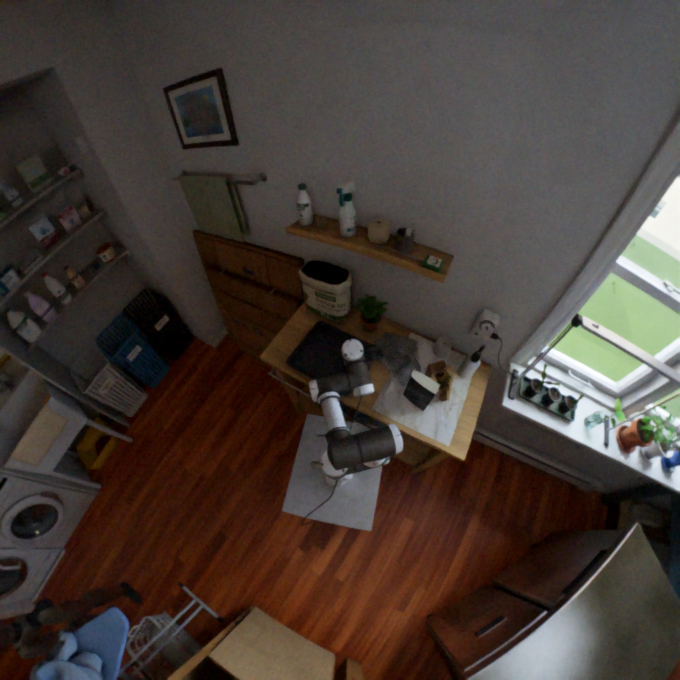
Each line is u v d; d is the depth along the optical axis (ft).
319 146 2.476
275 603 3.852
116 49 1.856
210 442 5.759
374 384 3.581
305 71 1.807
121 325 6.503
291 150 2.661
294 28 1.459
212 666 2.892
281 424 5.986
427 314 3.693
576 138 1.218
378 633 3.462
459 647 2.060
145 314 6.562
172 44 1.824
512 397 3.030
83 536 4.218
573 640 1.464
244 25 1.520
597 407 2.842
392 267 3.381
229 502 5.007
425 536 4.496
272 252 4.234
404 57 1.404
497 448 5.113
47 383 3.613
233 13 1.425
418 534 4.533
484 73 1.239
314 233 2.954
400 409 3.365
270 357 3.887
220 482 5.246
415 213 2.605
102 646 1.444
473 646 1.958
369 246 2.841
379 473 3.054
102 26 1.526
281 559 4.367
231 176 3.409
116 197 3.345
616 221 1.398
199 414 6.155
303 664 2.531
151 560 4.156
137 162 3.223
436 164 2.067
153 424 5.999
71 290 4.386
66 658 1.185
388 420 3.295
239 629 2.741
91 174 3.150
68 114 2.069
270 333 5.648
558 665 1.346
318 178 2.834
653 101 0.713
